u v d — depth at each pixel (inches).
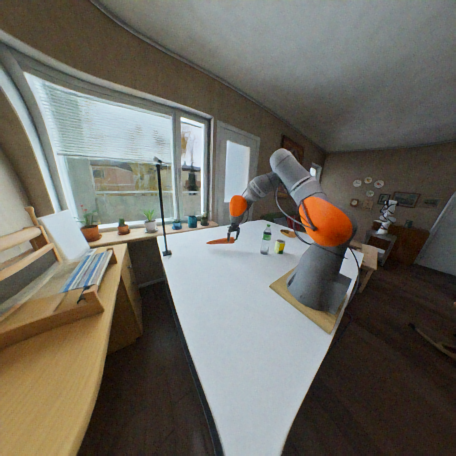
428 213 79.65
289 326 17.22
